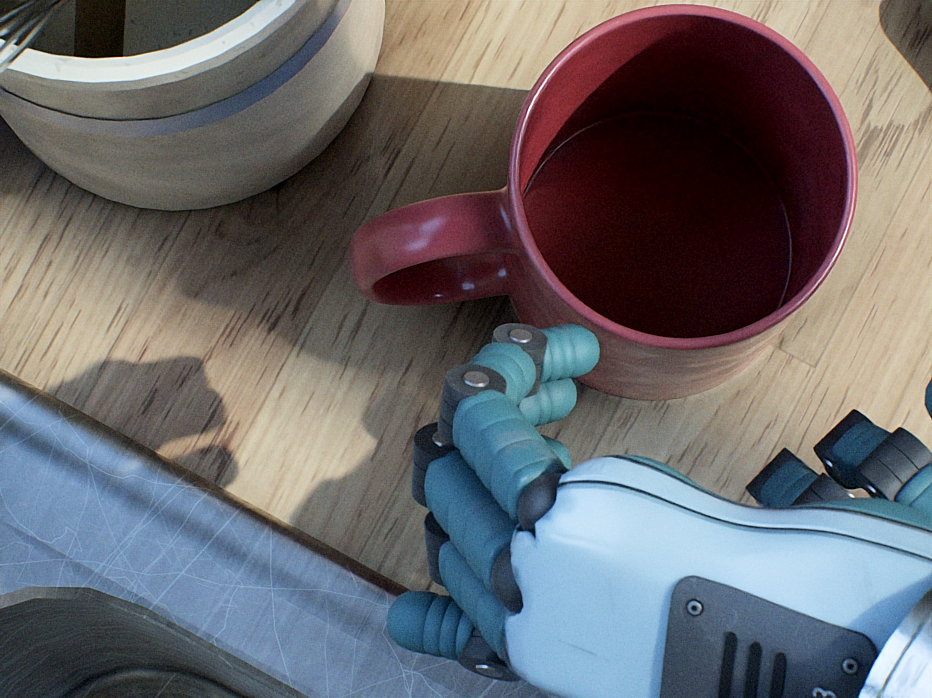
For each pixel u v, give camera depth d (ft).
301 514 2.133
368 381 2.149
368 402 2.147
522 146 1.857
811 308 2.159
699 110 2.142
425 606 1.708
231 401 2.146
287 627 2.111
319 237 2.167
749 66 1.955
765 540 1.476
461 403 1.616
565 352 1.706
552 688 1.572
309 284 2.161
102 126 1.841
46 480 2.128
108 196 2.138
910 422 2.146
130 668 2.652
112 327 2.155
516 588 1.558
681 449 2.142
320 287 2.161
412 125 2.181
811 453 2.142
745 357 1.990
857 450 1.686
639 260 2.152
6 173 2.174
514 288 2.063
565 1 2.198
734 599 1.470
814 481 1.668
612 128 2.170
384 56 2.190
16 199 2.171
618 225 2.156
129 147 1.910
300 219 2.169
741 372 2.151
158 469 2.126
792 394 2.149
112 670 2.647
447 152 2.178
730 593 1.471
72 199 2.171
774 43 1.867
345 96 2.085
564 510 1.516
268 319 2.157
